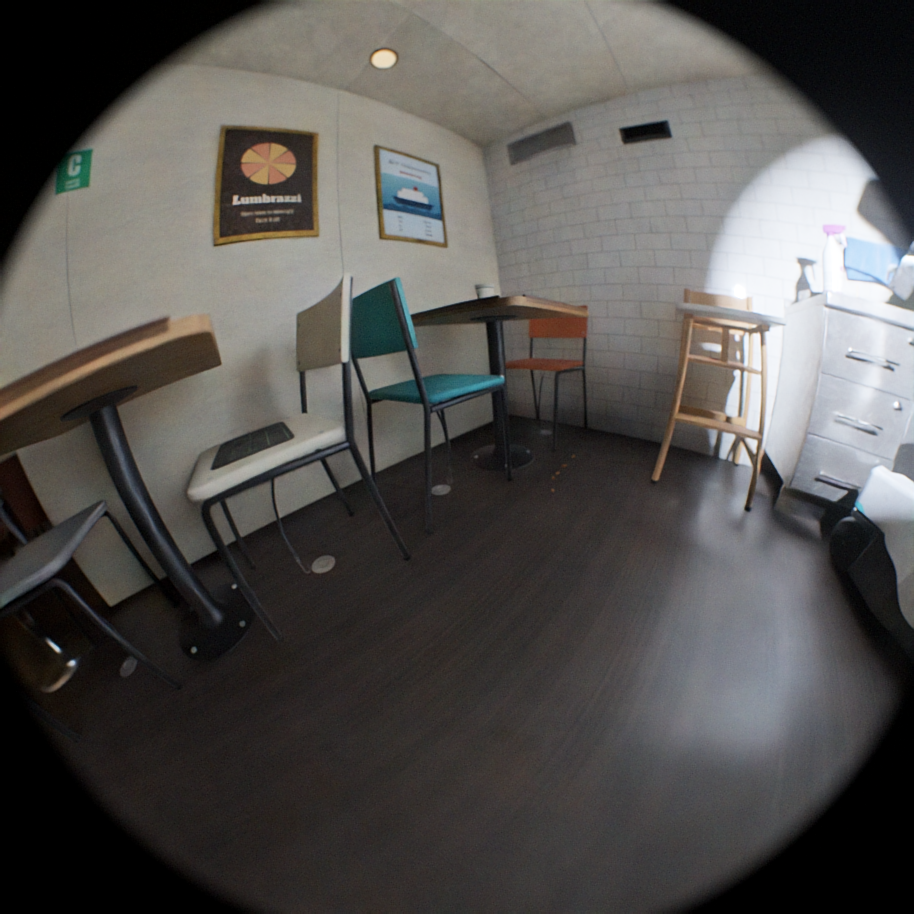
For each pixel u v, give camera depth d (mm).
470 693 442
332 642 557
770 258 564
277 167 569
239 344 803
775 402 828
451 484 1256
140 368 247
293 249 818
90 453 404
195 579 504
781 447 727
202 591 516
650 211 890
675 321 1112
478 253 1560
